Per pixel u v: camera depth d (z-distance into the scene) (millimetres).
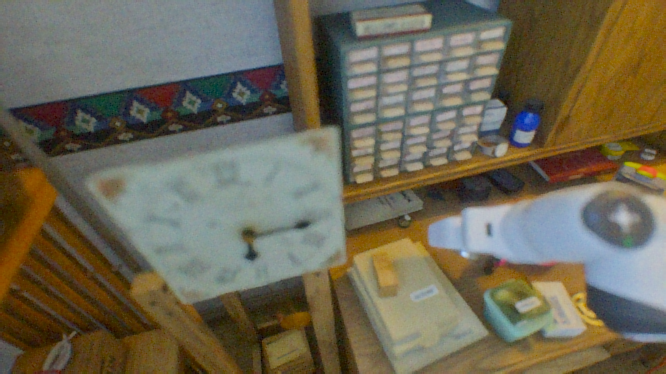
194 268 395
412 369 563
